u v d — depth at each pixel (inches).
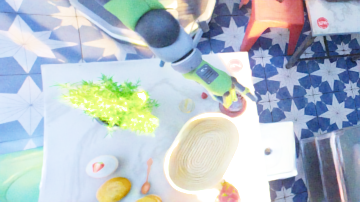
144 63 47.15
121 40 68.92
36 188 49.65
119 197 41.77
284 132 63.98
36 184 49.73
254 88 81.19
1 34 66.88
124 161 43.61
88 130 43.10
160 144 45.54
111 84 38.14
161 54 26.14
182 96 48.03
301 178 80.51
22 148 63.79
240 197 46.68
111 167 41.51
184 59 29.20
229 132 48.90
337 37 94.11
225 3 83.47
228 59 51.89
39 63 67.10
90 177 42.17
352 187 53.72
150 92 46.56
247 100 51.52
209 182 45.86
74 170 41.88
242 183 48.42
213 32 80.54
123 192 41.93
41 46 67.84
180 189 42.24
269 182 77.36
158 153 45.20
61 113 42.70
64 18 70.07
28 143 64.09
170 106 47.11
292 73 86.04
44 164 41.33
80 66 44.42
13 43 66.93
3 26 67.25
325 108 87.36
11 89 65.23
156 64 47.71
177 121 47.01
